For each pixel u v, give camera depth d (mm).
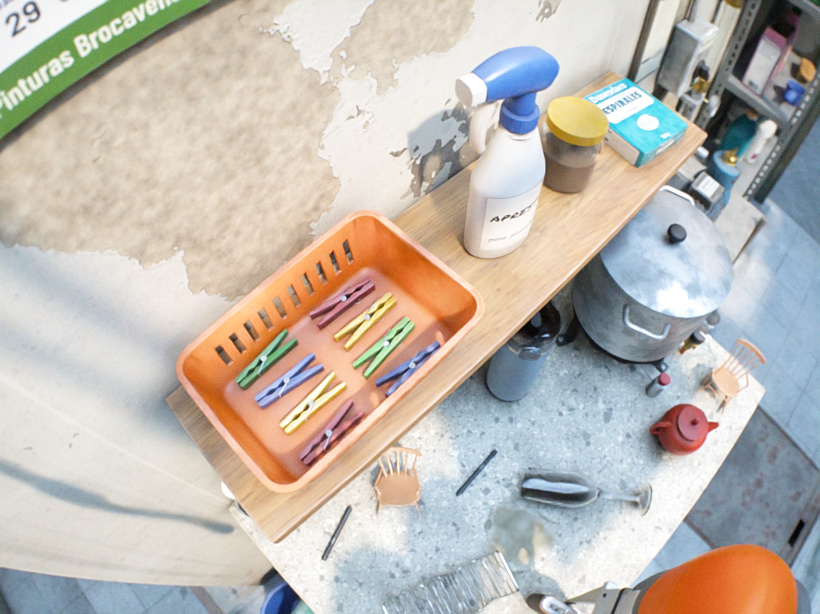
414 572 791
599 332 835
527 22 513
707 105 1190
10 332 310
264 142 390
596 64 707
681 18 820
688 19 818
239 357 508
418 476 865
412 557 802
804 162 2405
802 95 1202
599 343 855
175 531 762
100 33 222
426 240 594
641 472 852
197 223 397
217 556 1003
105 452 493
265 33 315
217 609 1490
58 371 373
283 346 521
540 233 597
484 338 537
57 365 369
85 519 539
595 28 625
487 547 807
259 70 335
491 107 392
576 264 577
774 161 1334
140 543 695
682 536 1561
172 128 317
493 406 919
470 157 643
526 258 581
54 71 216
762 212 2211
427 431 901
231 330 480
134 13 228
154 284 404
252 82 339
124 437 504
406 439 895
